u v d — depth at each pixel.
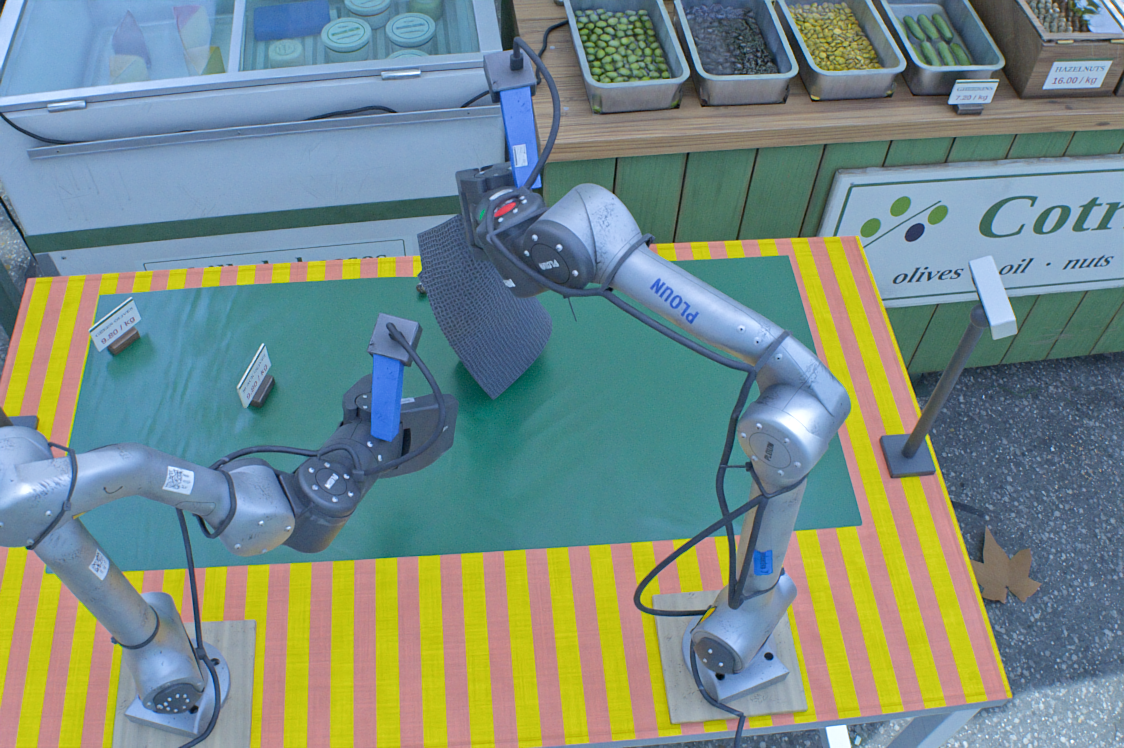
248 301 1.495
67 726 1.123
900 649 1.208
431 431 1.155
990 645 1.211
